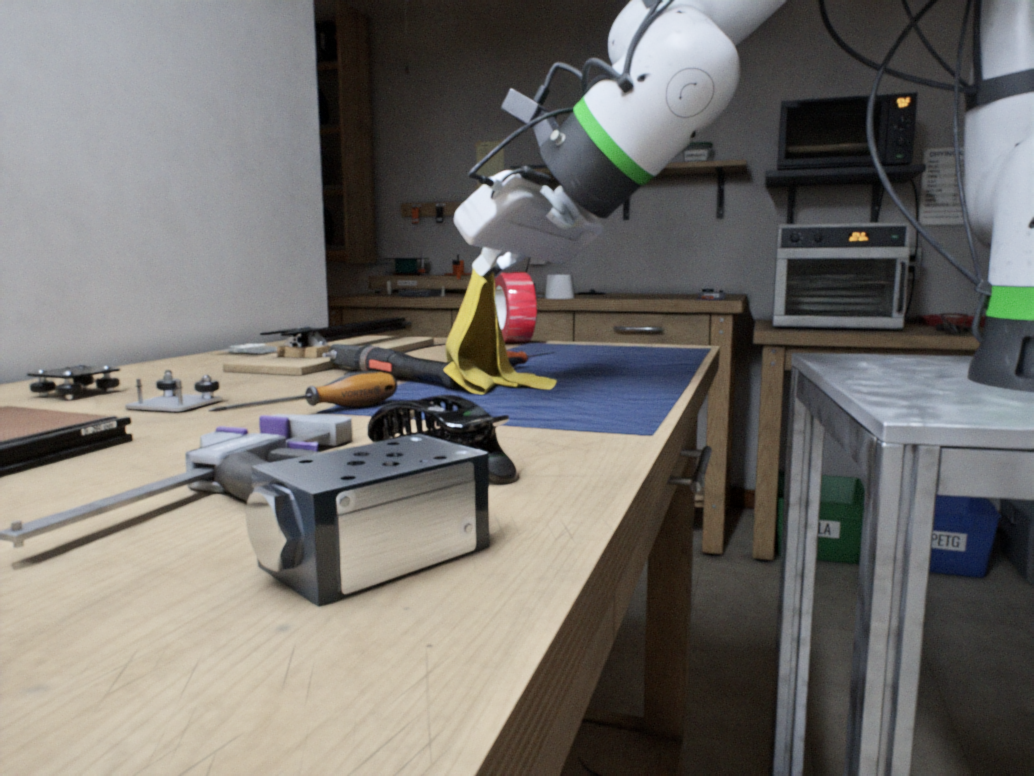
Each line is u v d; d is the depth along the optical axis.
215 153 1.208
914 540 0.553
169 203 1.121
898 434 0.544
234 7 1.234
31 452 0.506
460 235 3.330
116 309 1.038
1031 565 2.358
